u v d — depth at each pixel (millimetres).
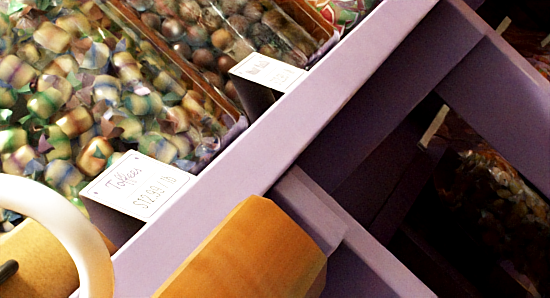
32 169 903
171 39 1131
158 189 854
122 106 942
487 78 1556
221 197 863
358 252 999
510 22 2284
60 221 283
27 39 942
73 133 913
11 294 683
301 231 334
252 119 1062
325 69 1104
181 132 949
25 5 936
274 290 298
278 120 988
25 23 934
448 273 2466
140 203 834
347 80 1117
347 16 1384
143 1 1129
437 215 2722
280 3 1183
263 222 322
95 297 285
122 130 917
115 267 741
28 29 938
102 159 911
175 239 797
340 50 1151
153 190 851
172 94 955
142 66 953
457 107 1577
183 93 962
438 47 1523
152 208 833
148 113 936
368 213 2102
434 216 2723
